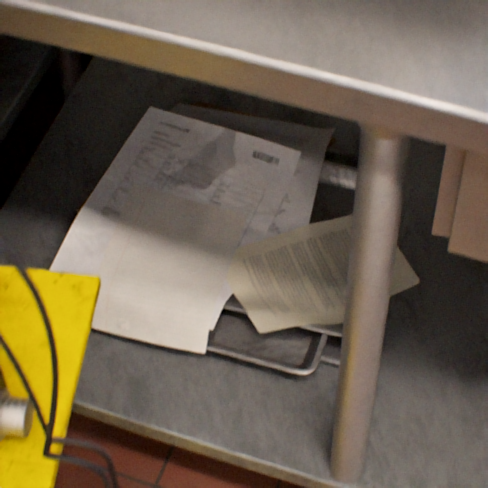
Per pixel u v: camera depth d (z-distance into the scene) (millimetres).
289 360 1479
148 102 1765
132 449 1688
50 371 895
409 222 1605
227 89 1778
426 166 1691
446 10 892
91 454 1683
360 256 1071
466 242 968
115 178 1575
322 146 1612
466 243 968
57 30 911
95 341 1531
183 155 1603
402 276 1484
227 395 1485
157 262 1516
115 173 1579
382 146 950
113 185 1568
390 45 871
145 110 1756
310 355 1478
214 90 1778
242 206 1569
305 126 1683
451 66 859
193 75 899
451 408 1471
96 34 900
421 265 1594
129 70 1803
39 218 1645
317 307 1487
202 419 1466
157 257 1522
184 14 891
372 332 1160
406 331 1535
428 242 1615
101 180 1569
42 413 832
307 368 1448
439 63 860
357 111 869
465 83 849
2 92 1782
